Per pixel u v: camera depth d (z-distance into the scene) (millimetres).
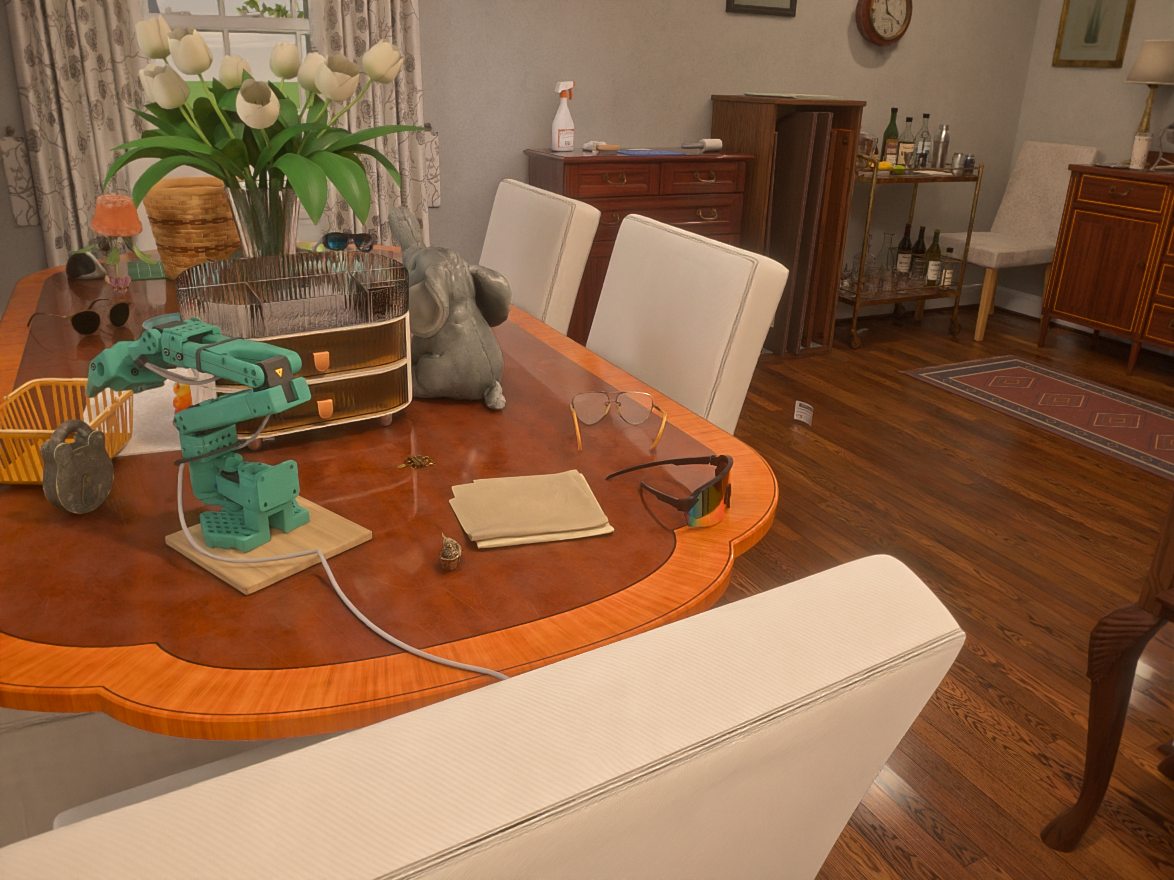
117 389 951
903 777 1705
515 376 1485
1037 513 2782
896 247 4861
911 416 3564
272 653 768
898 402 3716
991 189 5113
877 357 4315
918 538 2609
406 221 1381
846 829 1582
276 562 889
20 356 1517
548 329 1760
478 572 903
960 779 1702
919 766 1733
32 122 2869
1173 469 3124
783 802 458
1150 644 2133
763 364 4155
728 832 440
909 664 448
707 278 1418
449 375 1325
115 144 3013
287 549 914
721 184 3802
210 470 951
